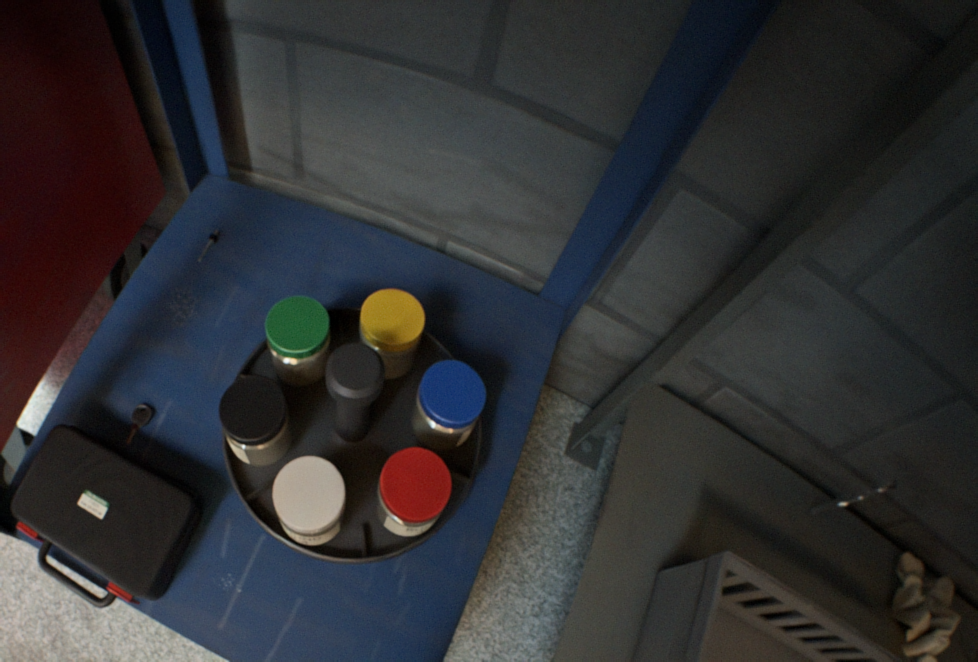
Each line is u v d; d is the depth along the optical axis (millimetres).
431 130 444
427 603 468
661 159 320
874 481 503
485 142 430
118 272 706
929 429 386
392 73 400
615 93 323
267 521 453
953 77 137
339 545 449
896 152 202
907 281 291
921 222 248
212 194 569
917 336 321
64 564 476
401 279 539
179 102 464
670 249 430
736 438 544
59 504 443
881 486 413
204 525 484
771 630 473
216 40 427
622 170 348
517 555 698
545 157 414
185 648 675
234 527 483
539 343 523
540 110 373
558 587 689
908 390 372
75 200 507
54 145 437
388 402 476
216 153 537
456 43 348
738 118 283
